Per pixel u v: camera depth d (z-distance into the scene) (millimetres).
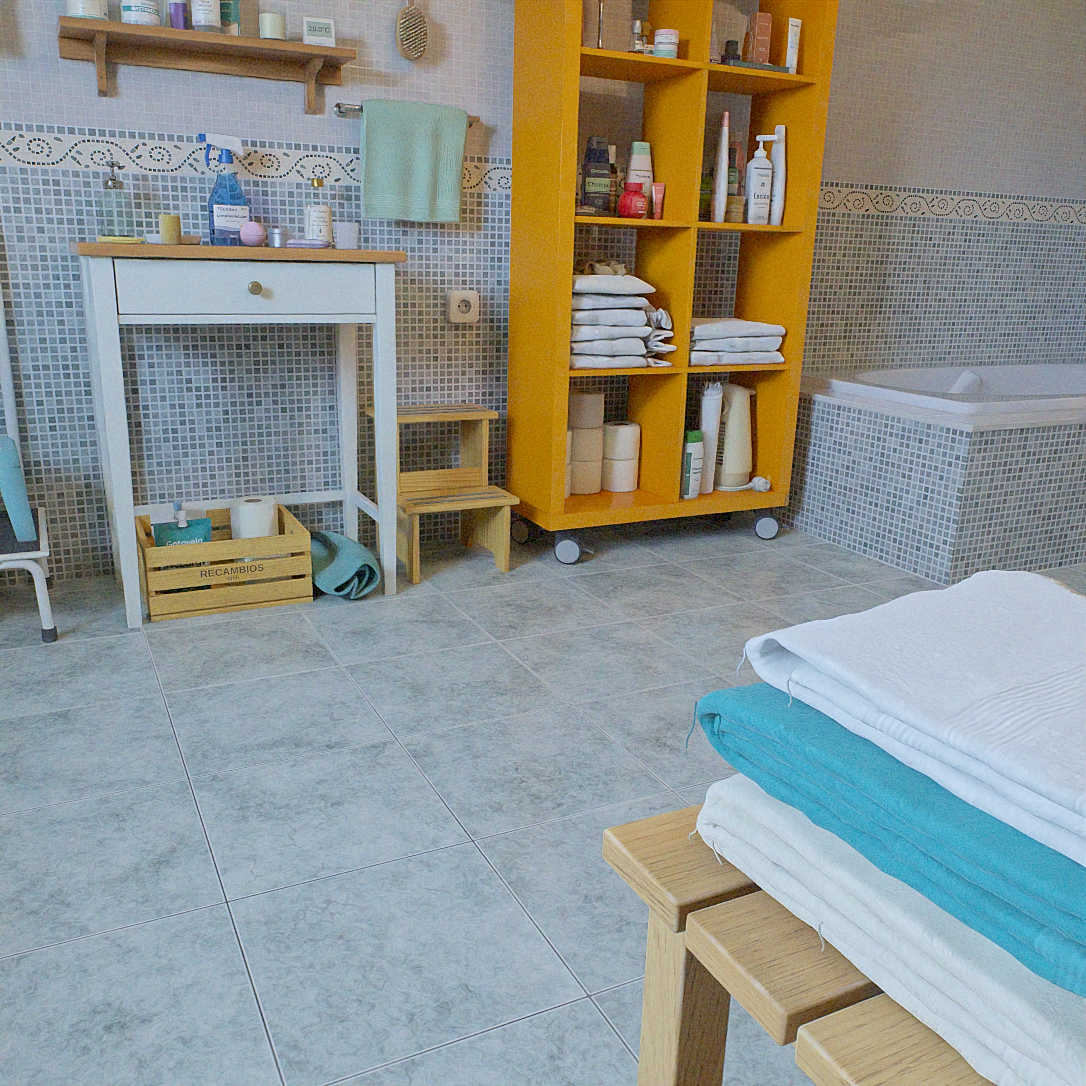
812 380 3125
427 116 2451
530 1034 1073
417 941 1212
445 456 2814
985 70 3302
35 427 2333
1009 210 3519
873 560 2807
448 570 2615
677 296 2658
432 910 1270
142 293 1999
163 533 2232
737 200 2687
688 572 2654
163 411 2448
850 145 3143
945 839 459
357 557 2336
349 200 2510
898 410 2681
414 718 1787
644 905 1291
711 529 3079
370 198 2452
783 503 2949
